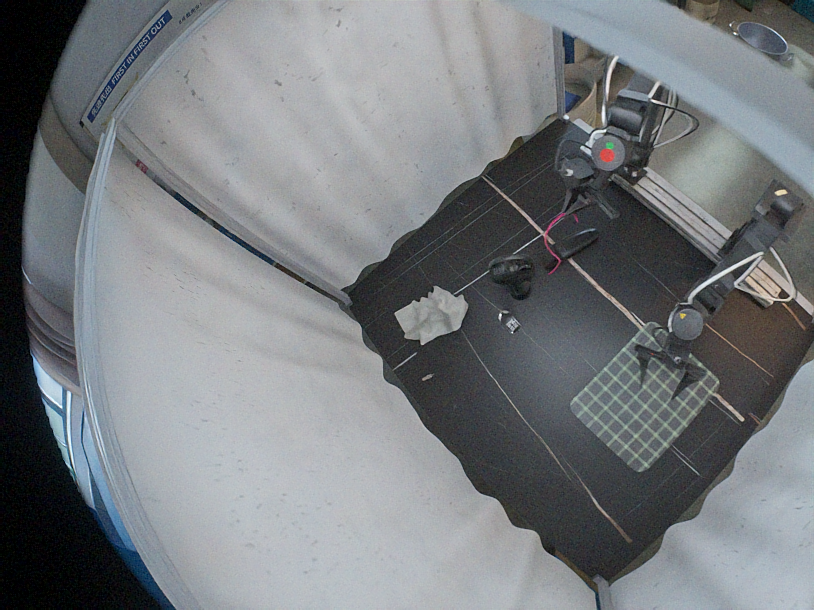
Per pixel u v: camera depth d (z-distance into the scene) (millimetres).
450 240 1093
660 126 940
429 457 723
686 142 2105
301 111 602
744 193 1944
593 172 672
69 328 660
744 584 360
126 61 645
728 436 819
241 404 336
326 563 253
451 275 1049
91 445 350
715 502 702
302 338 630
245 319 479
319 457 399
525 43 909
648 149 961
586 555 727
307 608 172
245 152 550
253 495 240
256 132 539
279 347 548
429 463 692
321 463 392
